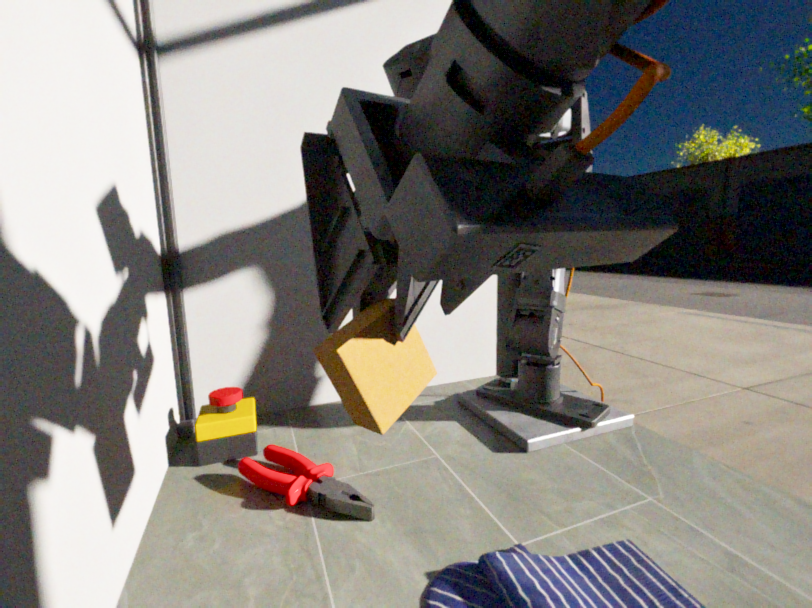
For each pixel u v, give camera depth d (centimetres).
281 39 57.8
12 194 20.7
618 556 33.2
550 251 13.8
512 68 13.4
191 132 55.2
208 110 55.6
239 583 31.7
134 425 37.4
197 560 34.1
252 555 34.5
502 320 78.2
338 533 36.9
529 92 13.8
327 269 22.7
